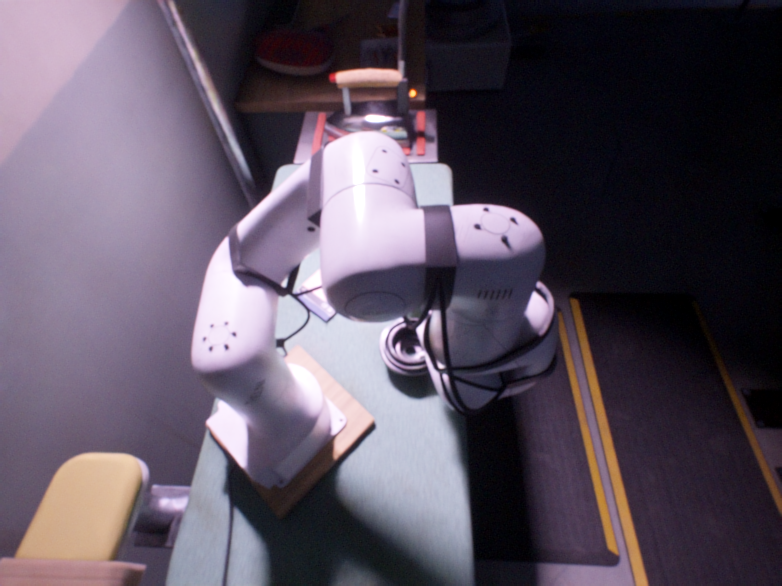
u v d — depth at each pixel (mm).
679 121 2341
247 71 1234
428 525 562
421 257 277
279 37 1149
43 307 577
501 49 2350
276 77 1209
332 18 1379
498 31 2393
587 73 2637
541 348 393
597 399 1530
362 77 910
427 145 1010
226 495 597
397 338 690
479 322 325
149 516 575
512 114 2463
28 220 554
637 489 1364
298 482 588
